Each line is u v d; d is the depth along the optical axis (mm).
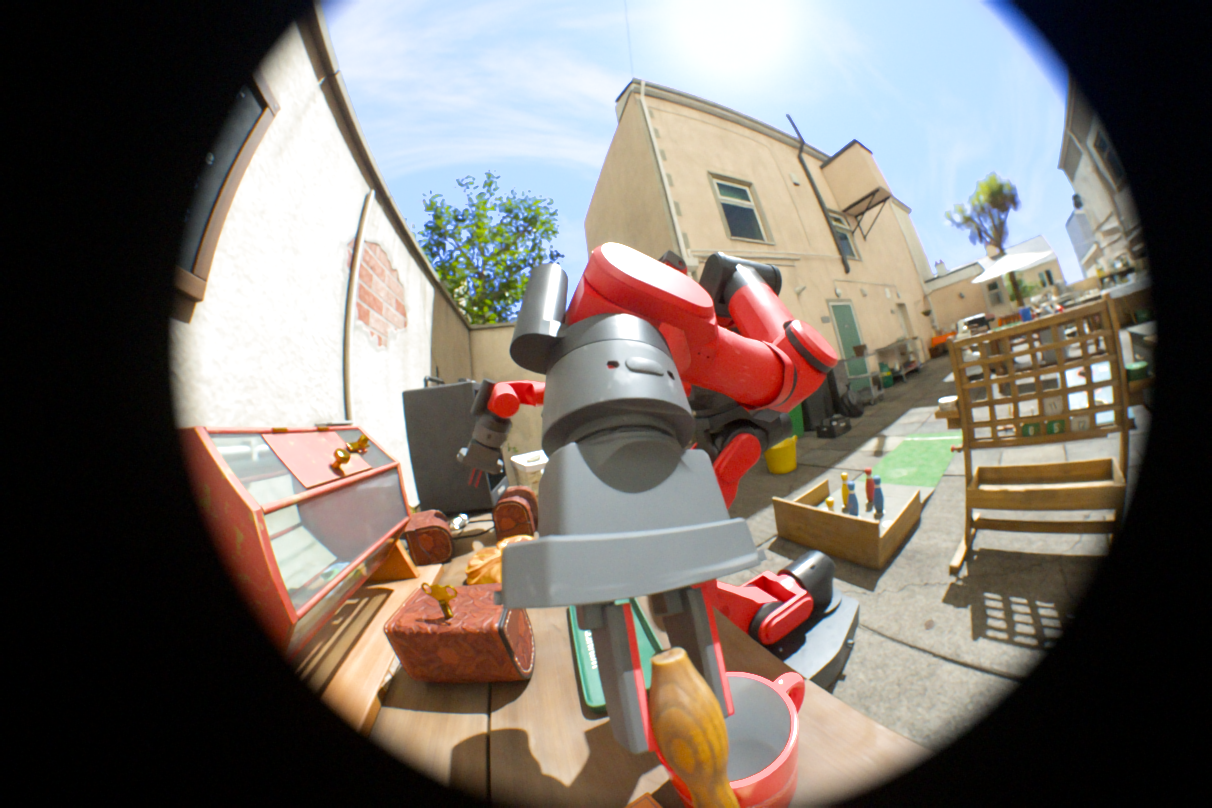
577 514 95
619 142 5509
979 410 2130
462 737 90
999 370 2289
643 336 168
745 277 505
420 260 1355
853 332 5631
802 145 6359
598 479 110
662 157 4409
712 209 4585
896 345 5407
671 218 4151
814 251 5651
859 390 4460
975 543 731
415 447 696
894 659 456
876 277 6882
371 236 787
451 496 702
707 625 87
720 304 562
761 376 277
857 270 6402
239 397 217
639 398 130
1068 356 2000
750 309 453
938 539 893
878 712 311
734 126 5683
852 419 3715
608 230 6677
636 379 138
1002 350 3330
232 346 210
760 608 612
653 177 4317
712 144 5106
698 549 102
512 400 645
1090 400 384
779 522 1463
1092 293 2119
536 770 76
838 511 1462
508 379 2783
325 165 441
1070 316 448
